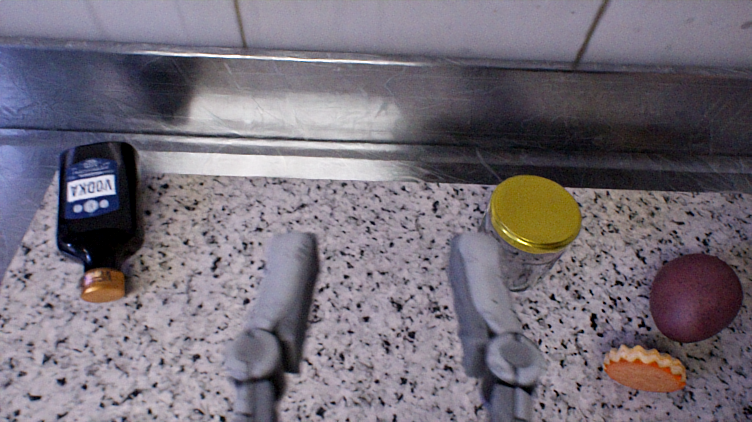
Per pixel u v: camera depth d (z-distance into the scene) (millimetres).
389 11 395
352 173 481
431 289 410
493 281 117
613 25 403
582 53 427
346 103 458
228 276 410
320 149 492
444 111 465
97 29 414
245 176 471
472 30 409
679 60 432
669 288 371
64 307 388
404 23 404
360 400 357
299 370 114
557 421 354
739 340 395
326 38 418
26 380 356
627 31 408
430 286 412
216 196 456
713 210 470
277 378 105
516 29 408
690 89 439
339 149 493
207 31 414
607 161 499
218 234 433
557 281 419
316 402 355
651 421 357
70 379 357
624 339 392
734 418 360
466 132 488
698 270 365
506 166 494
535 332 392
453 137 495
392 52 429
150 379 359
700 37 412
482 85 438
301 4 392
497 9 393
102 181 403
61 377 358
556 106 458
